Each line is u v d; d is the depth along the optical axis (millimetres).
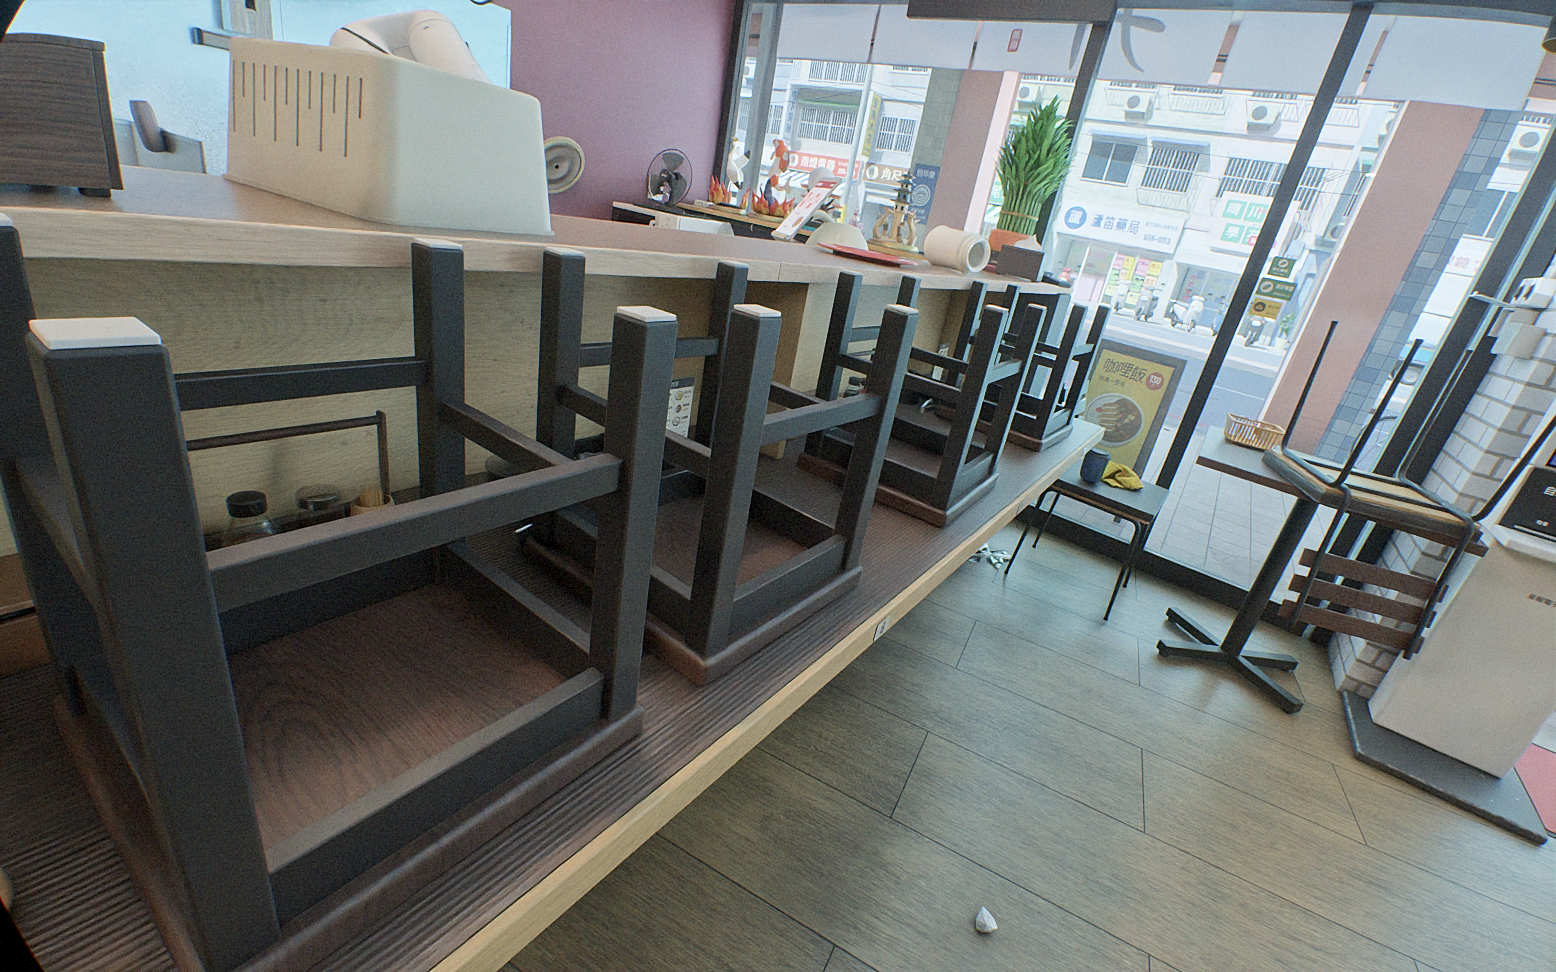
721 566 641
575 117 2949
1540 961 1362
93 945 377
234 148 737
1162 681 2121
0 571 550
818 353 1765
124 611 260
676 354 889
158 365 242
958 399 1118
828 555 855
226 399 494
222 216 506
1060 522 3058
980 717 1796
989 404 1820
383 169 630
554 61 2777
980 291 1763
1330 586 1733
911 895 1271
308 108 659
